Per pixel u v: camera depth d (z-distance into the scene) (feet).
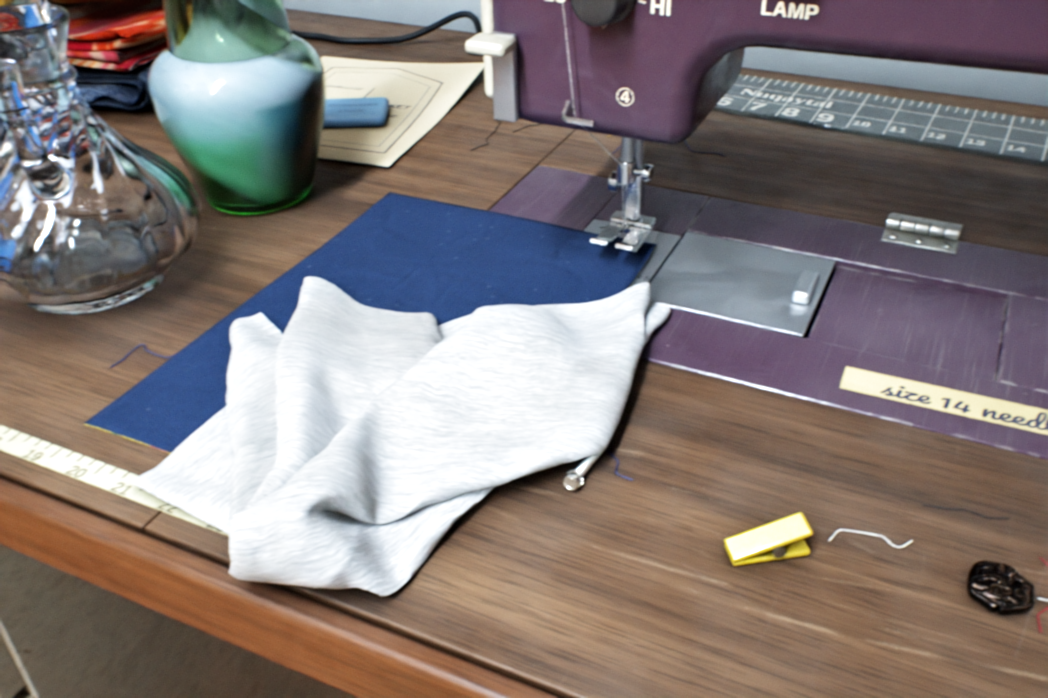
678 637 1.104
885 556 1.196
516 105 1.541
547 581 1.175
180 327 1.647
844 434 1.384
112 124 2.393
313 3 3.207
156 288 1.752
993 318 1.643
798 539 1.176
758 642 1.096
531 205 1.988
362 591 1.168
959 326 1.625
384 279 1.754
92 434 1.420
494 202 2.003
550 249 1.830
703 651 1.087
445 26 3.039
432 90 2.509
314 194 2.051
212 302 1.710
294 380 1.377
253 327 1.598
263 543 1.103
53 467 1.362
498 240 1.863
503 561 1.202
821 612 1.128
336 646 1.130
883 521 1.244
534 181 2.079
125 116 2.434
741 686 1.049
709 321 1.627
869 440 1.372
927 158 2.131
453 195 2.033
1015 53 1.209
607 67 1.453
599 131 1.530
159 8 2.560
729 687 1.049
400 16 3.090
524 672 1.070
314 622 1.136
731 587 1.161
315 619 1.138
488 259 1.804
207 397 1.481
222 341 1.603
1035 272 1.732
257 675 2.851
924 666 1.065
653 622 1.121
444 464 1.280
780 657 1.079
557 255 1.811
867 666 1.066
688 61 1.396
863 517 1.250
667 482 1.311
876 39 1.270
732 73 1.609
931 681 1.049
